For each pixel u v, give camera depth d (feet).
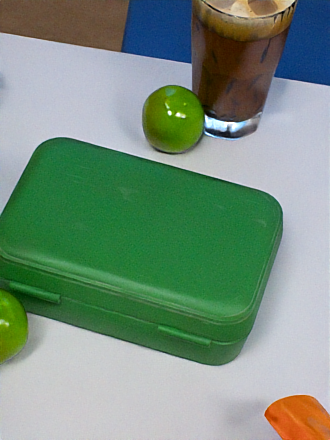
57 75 3.854
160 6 5.423
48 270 3.099
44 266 3.103
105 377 3.179
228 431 3.106
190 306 3.050
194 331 3.090
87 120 3.742
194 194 3.262
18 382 3.152
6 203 3.226
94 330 3.244
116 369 3.196
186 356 3.204
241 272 3.111
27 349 3.216
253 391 3.184
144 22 5.351
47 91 3.807
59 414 3.102
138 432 3.086
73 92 3.812
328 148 3.738
